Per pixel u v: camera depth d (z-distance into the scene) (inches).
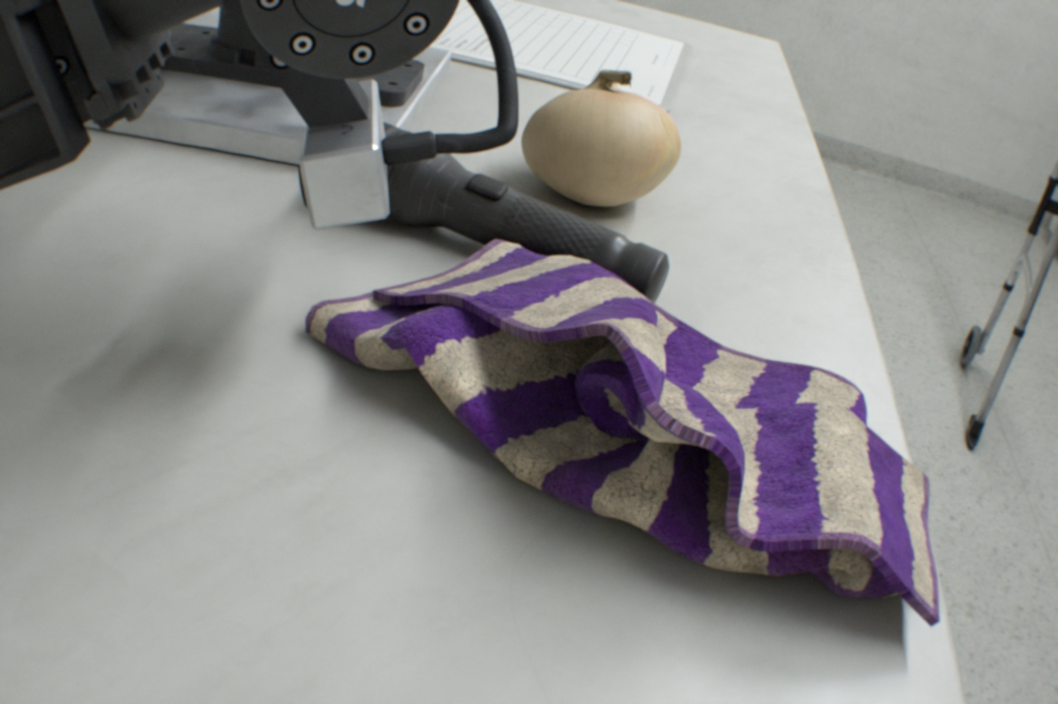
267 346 15.23
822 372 16.40
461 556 12.34
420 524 12.67
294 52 9.66
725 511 13.07
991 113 126.53
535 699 10.67
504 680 10.82
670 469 13.08
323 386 14.67
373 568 11.88
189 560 11.34
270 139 20.46
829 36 125.36
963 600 64.39
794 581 12.98
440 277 16.90
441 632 11.24
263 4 9.18
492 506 13.21
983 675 58.41
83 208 17.77
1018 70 122.45
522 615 11.70
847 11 123.07
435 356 13.92
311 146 12.16
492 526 12.89
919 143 130.92
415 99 23.47
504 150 23.45
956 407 86.20
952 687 11.67
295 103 12.68
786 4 124.09
